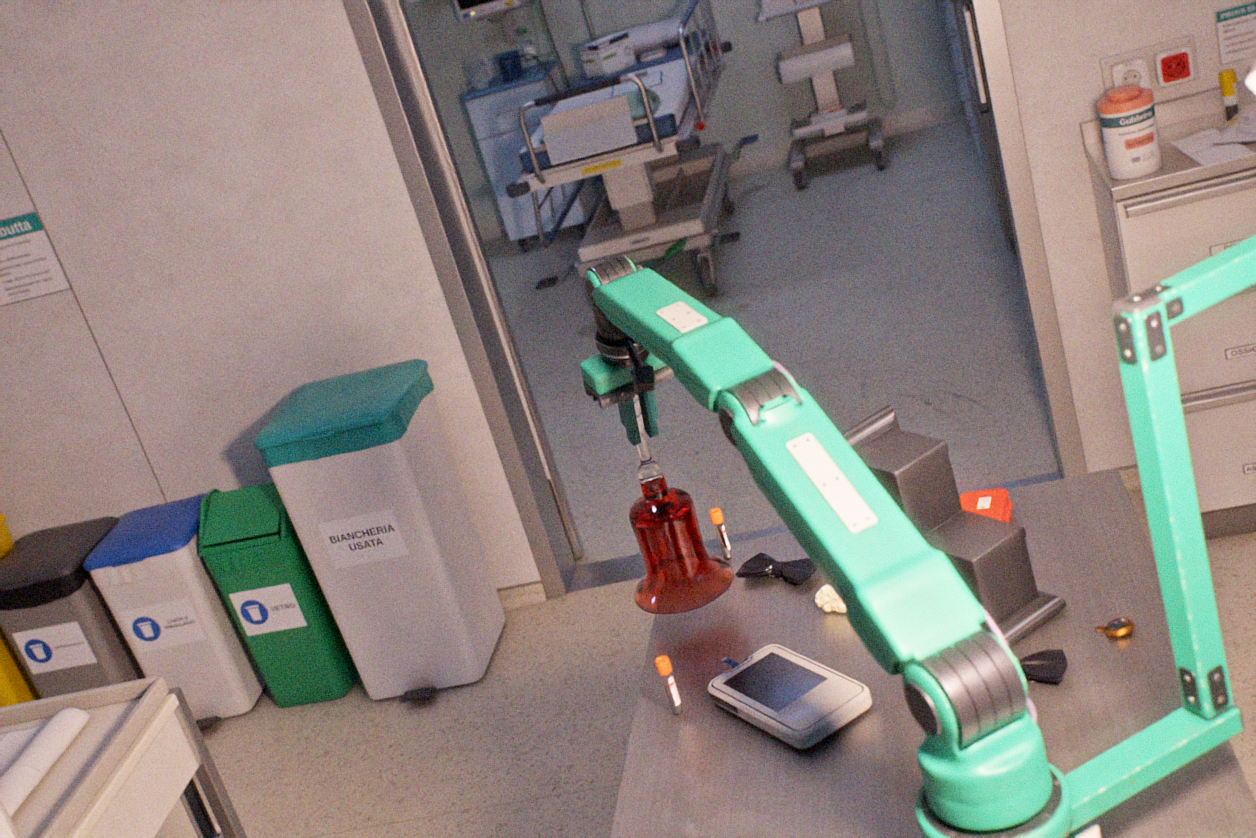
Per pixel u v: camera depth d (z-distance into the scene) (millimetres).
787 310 5972
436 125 4005
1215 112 3535
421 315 4018
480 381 4065
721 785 1727
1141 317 1307
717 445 4955
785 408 1510
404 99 3825
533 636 4127
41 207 4035
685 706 1895
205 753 2380
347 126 3839
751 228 7189
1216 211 3257
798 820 1633
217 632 4084
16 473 4373
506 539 4256
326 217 3943
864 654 1888
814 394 5113
